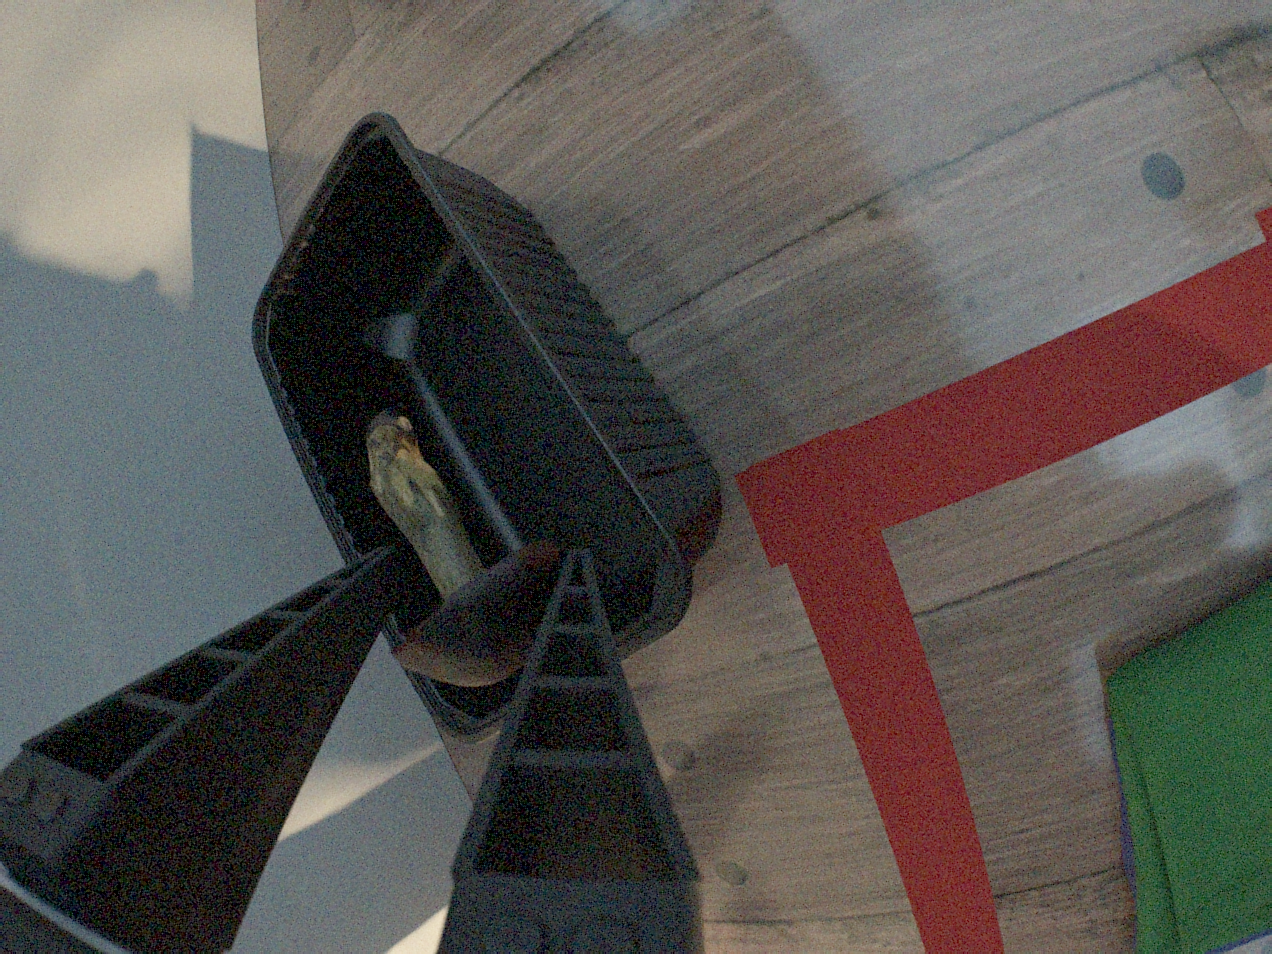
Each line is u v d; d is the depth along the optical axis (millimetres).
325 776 233
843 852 194
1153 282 129
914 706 178
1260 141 101
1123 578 143
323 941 191
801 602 193
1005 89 141
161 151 252
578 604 99
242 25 320
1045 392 150
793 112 173
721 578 206
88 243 207
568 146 214
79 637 166
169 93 260
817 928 202
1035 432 153
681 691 219
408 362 264
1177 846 116
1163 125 118
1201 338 124
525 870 55
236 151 299
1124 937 139
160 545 210
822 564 188
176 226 254
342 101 279
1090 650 149
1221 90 104
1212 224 116
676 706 221
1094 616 148
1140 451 138
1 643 136
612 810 56
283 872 195
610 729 70
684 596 136
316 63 291
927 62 150
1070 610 152
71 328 194
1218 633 115
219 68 297
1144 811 127
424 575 214
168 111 258
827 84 166
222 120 293
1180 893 113
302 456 206
